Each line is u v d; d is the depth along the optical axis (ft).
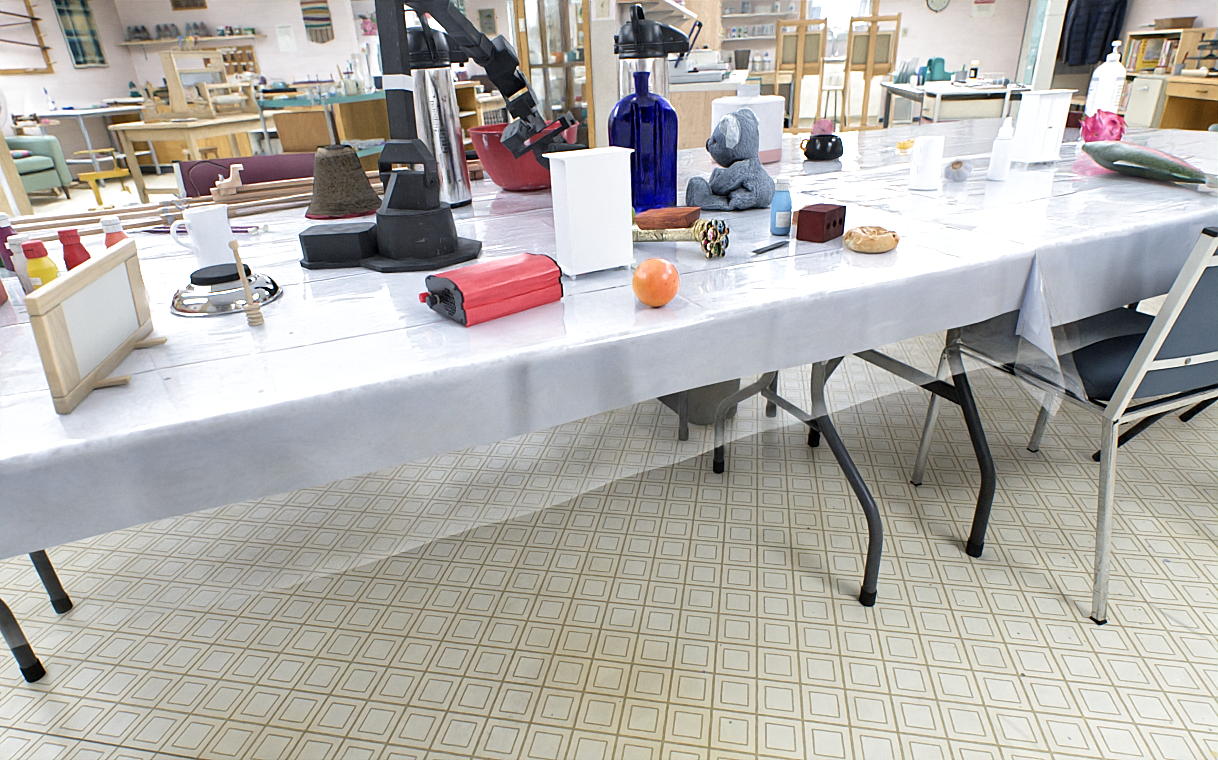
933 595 4.729
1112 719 3.814
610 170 3.250
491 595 4.914
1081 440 6.465
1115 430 4.119
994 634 4.396
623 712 3.988
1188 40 17.988
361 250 3.799
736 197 4.652
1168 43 18.710
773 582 4.912
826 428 4.661
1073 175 5.395
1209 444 6.308
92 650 4.600
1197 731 3.727
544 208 5.083
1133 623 4.429
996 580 4.835
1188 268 3.562
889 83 18.576
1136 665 4.133
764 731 3.838
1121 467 6.033
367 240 3.810
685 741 3.803
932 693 4.016
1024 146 5.801
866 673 4.164
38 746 3.949
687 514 5.683
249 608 4.899
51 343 2.162
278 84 26.657
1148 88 17.714
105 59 26.809
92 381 2.412
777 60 27.452
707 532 5.458
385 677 4.291
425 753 3.804
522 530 5.582
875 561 4.501
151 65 27.962
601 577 5.036
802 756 3.693
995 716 3.862
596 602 4.806
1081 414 6.910
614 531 5.520
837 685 4.095
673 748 3.767
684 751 3.748
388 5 3.443
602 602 4.804
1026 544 5.166
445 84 4.923
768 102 6.384
